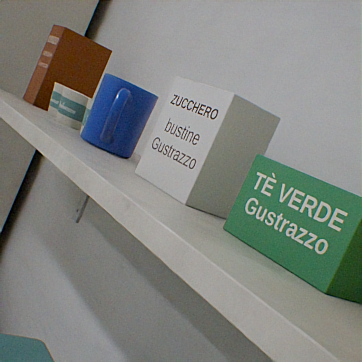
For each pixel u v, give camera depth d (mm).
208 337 685
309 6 723
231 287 325
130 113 747
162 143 619
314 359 266
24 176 1372
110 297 891
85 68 1036
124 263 889
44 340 1026
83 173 531
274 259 455
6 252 1313
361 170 580
